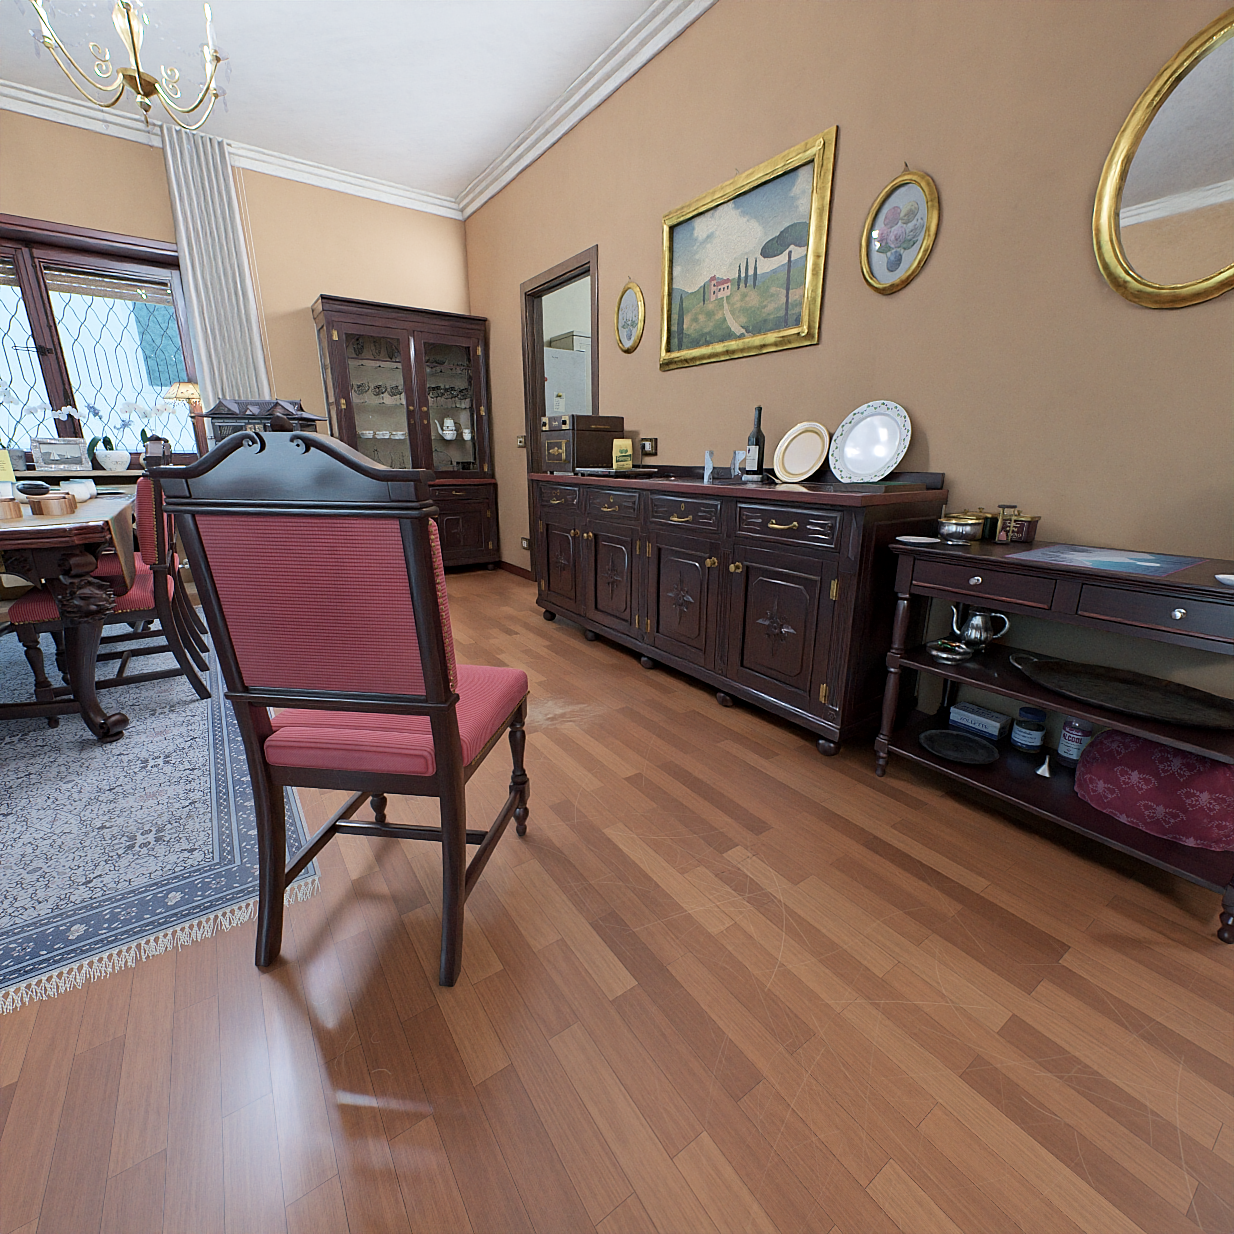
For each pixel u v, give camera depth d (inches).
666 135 111.83
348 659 41.07
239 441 35.67
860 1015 43.31
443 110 136.56
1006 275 70.19
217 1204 32.57
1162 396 60.68
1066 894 55.38
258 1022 42.67
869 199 82.13
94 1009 43.76
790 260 93.48
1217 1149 35.48
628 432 135.36
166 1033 41.93
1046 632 72.24
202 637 129.40
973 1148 35.25
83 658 79.58
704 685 104.28
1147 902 54.55
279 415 35.59
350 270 174.97
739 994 44.87
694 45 103.28
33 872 57.55
